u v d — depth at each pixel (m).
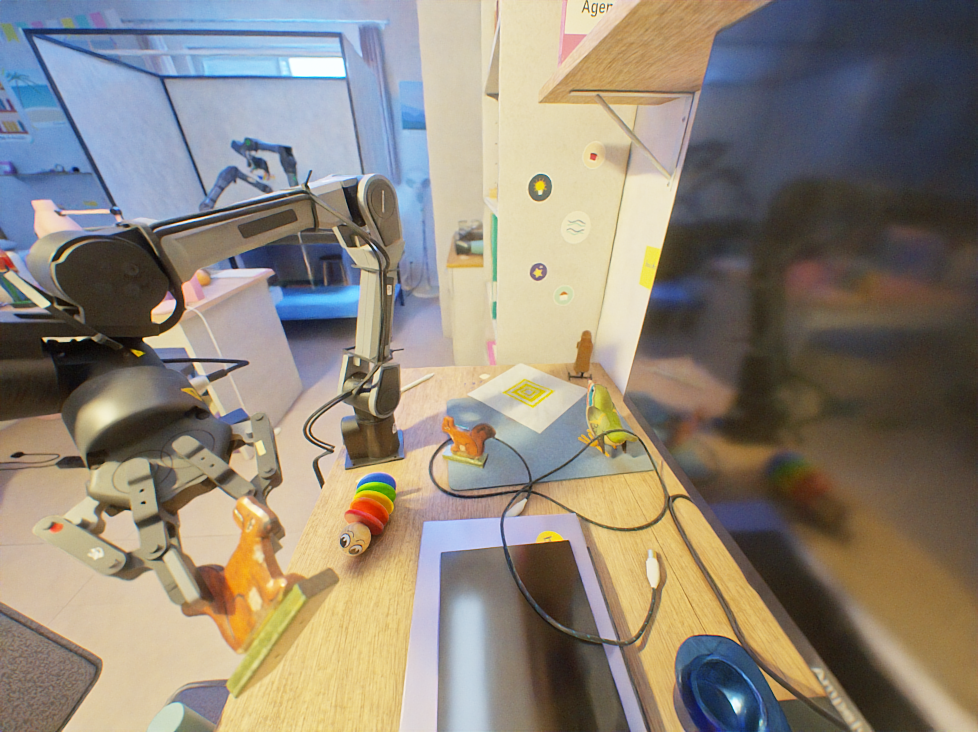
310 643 0.351
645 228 0.642
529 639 0.330
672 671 0.330
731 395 0.223
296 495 1.404
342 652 0.345
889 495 0.138
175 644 0.949
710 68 0.229
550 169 0.692
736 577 0.408
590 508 0.496
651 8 0.245
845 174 0.150
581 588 0.371
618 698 0.291
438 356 2.489
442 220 2.310
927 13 0.120
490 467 0.562
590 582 0.385
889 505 0.138
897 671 0.136
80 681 0.408
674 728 0.295
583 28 0.444
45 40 1.692
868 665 0.146
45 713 0.369
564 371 0.844
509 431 0.641
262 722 0.299
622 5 0.261
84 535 0.195
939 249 0.120
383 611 0.378
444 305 2.633
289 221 0.342
